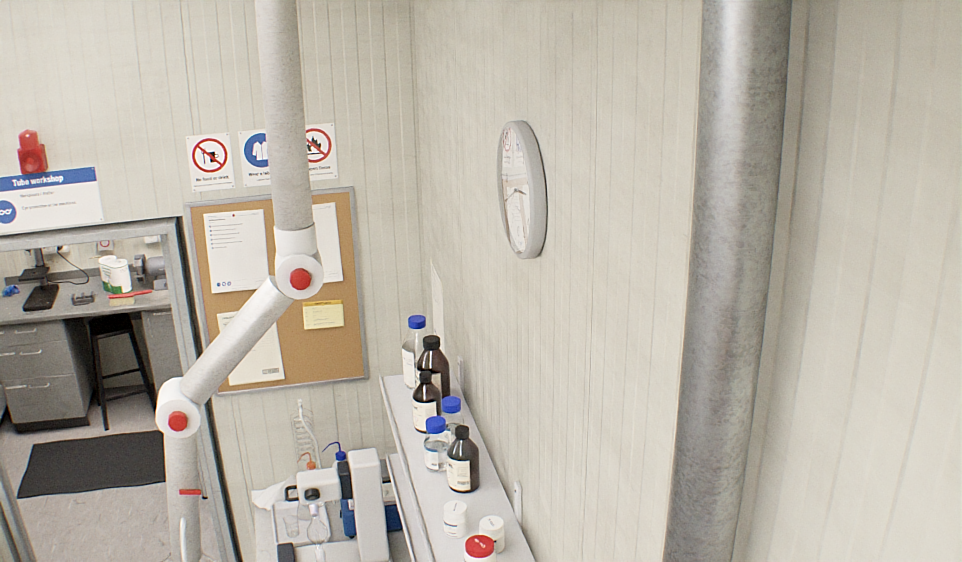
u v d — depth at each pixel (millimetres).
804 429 891
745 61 752
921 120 667
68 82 2835
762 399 975
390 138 3180
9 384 5317
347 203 3217
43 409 5432
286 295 1862
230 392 3366
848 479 816
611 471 1512
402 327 3455
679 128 1117
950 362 660
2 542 3376
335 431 3550
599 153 1414
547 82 1641
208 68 2939
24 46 2755
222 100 2989
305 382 3430
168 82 2922
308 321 3337
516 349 2099
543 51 1643
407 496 2800
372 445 3613
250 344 1902
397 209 3281
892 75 696
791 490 925
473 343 2610
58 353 5328
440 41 2624
